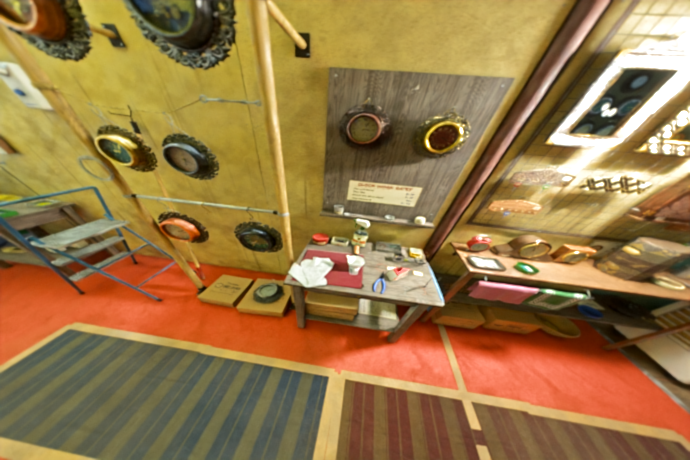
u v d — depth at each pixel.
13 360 1.071
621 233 1.066
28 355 1.098
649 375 1.258
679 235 1.028
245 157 1.066
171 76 0.849
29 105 0.975
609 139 0.748
